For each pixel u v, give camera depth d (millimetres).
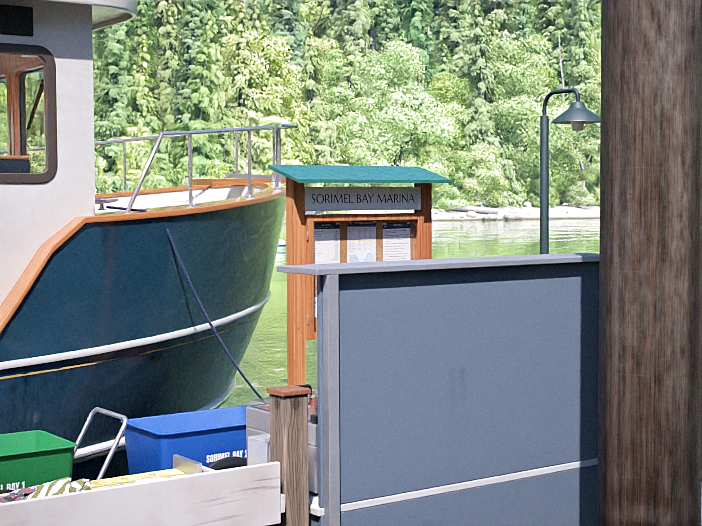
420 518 4022
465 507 4134
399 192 7466
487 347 4165
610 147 3812
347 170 7313
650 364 3755
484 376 4162
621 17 3758
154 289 7378
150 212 7302
